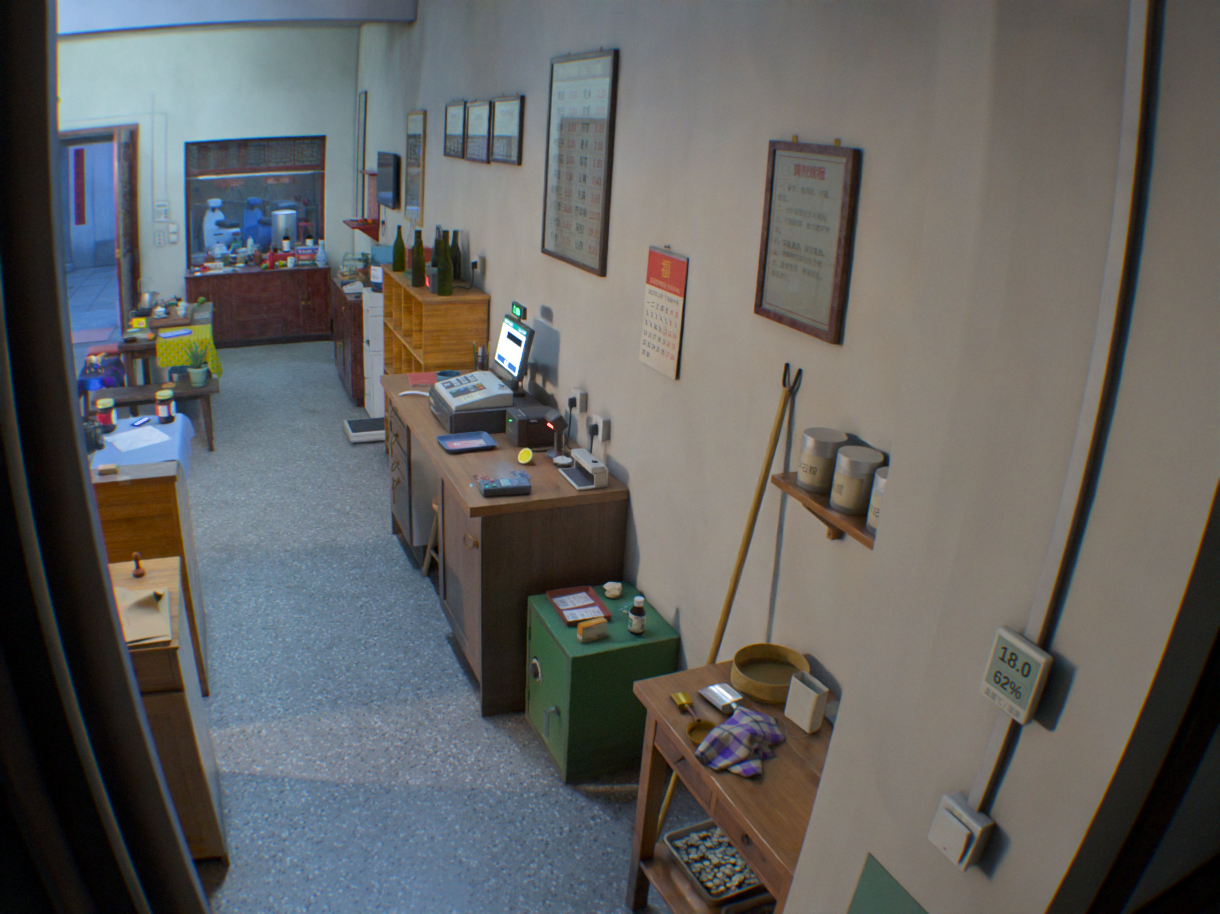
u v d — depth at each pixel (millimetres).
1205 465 758
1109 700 887
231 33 7654
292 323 8600
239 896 2345
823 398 2159
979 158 1005
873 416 1990
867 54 1833
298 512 4981
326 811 2770
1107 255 849
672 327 2815
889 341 1912
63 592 543
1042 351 957
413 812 2817
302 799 2810
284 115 8197
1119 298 830
